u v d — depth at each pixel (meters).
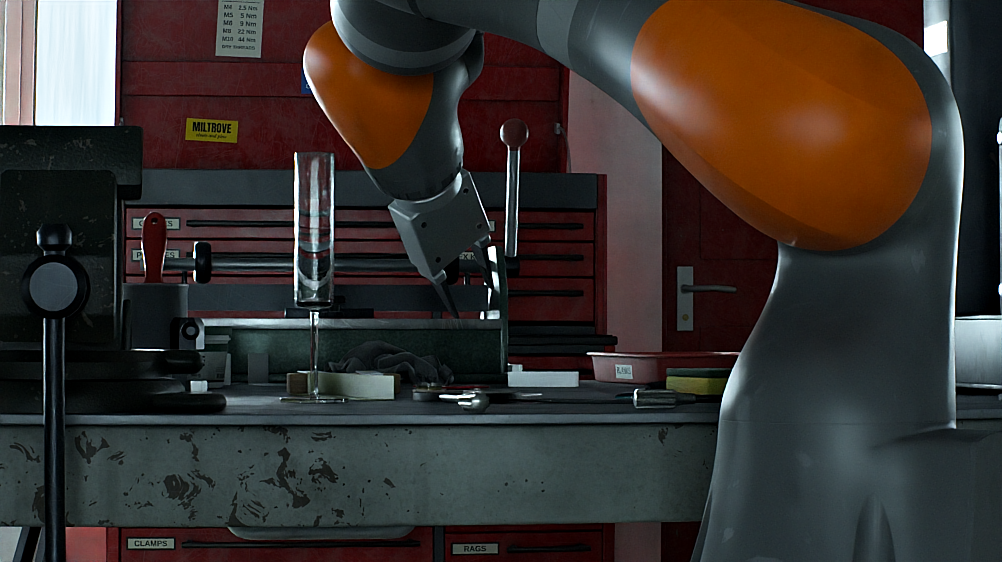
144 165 5.129
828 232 1.511
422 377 2.280
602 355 2.994
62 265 1.804
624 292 5.720
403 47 1.936
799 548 1.495
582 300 4.795
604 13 1.620
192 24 5.097
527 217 4.778
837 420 1.504
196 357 2.030
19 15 5.517
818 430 1.507
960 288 2.445
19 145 1.900
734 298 5.970
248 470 1.948
